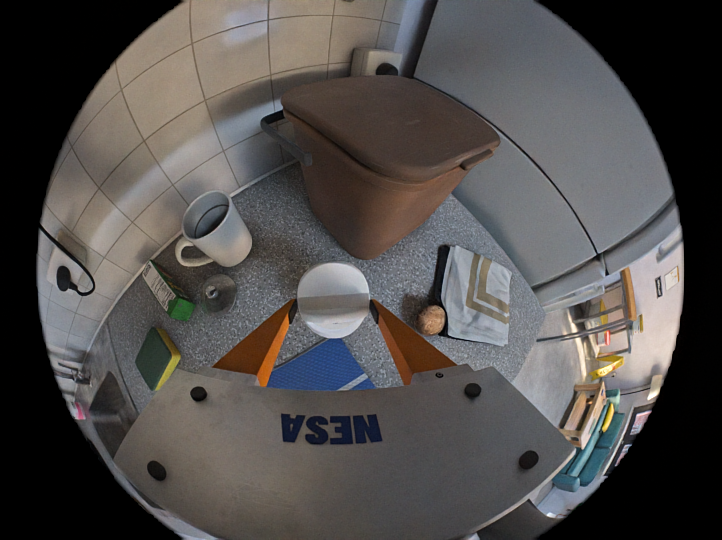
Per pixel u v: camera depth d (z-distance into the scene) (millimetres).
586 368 1200
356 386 239
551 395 1072
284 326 133
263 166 324
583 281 243
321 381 236
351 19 131
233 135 226
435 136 134
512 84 163
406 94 167
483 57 157
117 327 185
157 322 218
